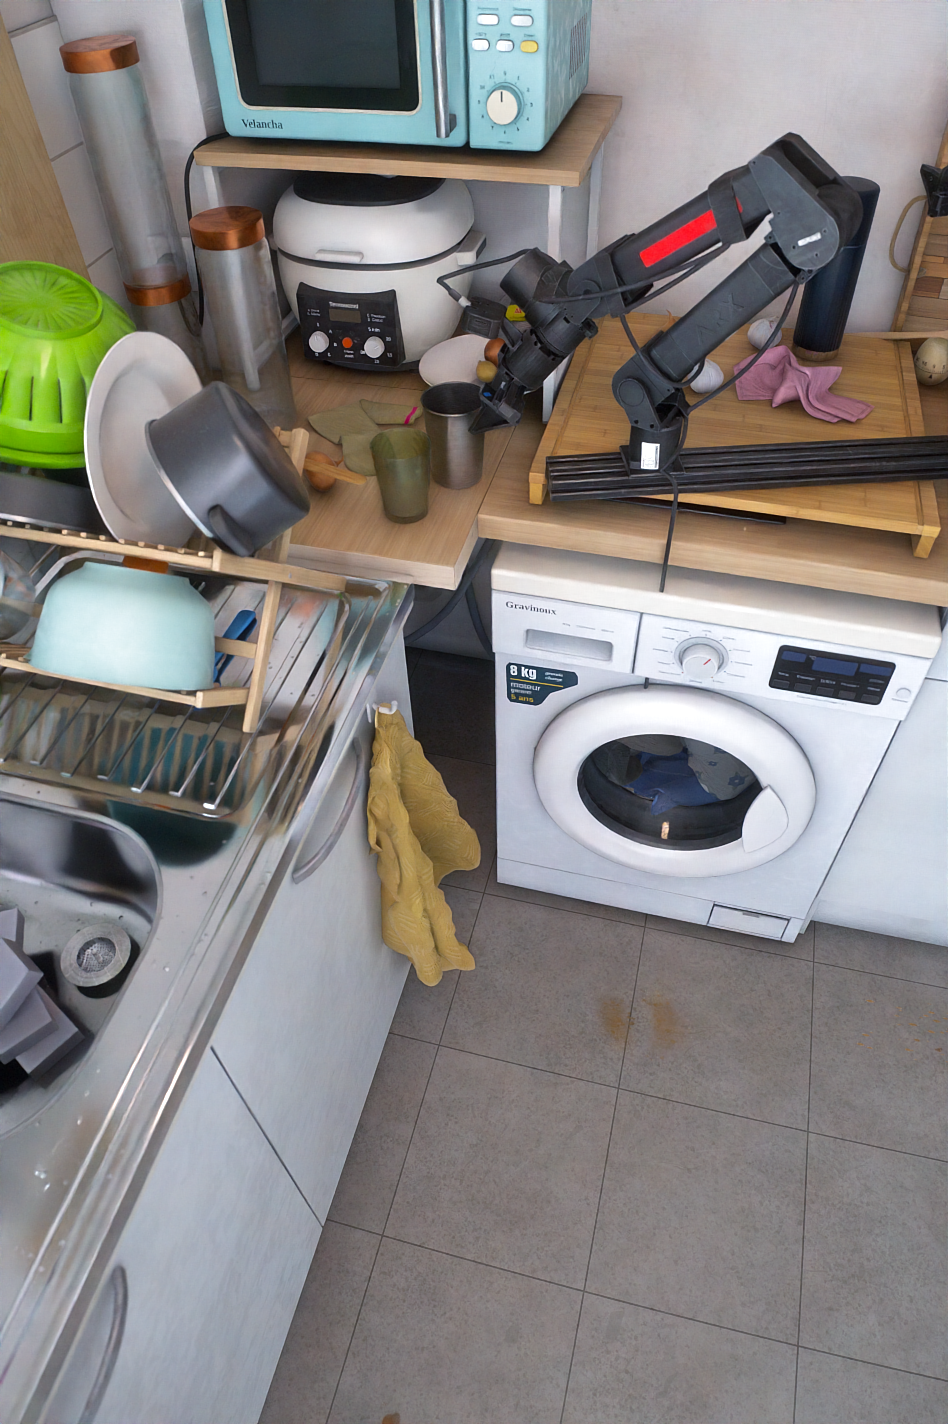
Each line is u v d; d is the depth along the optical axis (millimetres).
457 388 1234
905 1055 1636
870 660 1204
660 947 1795
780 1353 1331
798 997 1717
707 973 1755
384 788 1192
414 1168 1526
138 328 1488
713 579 1236
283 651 1096
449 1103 1599
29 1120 725
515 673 1421
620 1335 1354
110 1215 674
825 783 1425
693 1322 1363
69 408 874
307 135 1165
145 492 949
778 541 1178
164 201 1328
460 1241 1449
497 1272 1417
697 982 1743
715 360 1401
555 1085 1617
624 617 1261
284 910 989
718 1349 1338
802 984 1735
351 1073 1387
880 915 1758
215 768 977
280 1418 1288
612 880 1775
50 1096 886
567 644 1350
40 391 853
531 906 1862
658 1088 1609
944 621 1186
